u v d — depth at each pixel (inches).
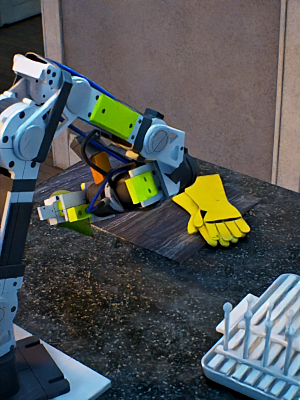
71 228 51.22
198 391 42.16
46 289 50.48
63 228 56.82
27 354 43.62
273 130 108.92
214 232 54.91
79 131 45.80
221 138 115.59
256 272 51.66
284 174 110.20
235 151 114.95
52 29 127.51
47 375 42.11
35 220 57.84
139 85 121.50
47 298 49.65
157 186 45.14
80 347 45.52
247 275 51.39
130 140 41.93
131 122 41.17
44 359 43.25
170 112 119.82
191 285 50.59
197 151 119.71
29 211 37.74
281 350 44.41
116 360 44.50
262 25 102.56
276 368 41.31
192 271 51.93
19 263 38.44
